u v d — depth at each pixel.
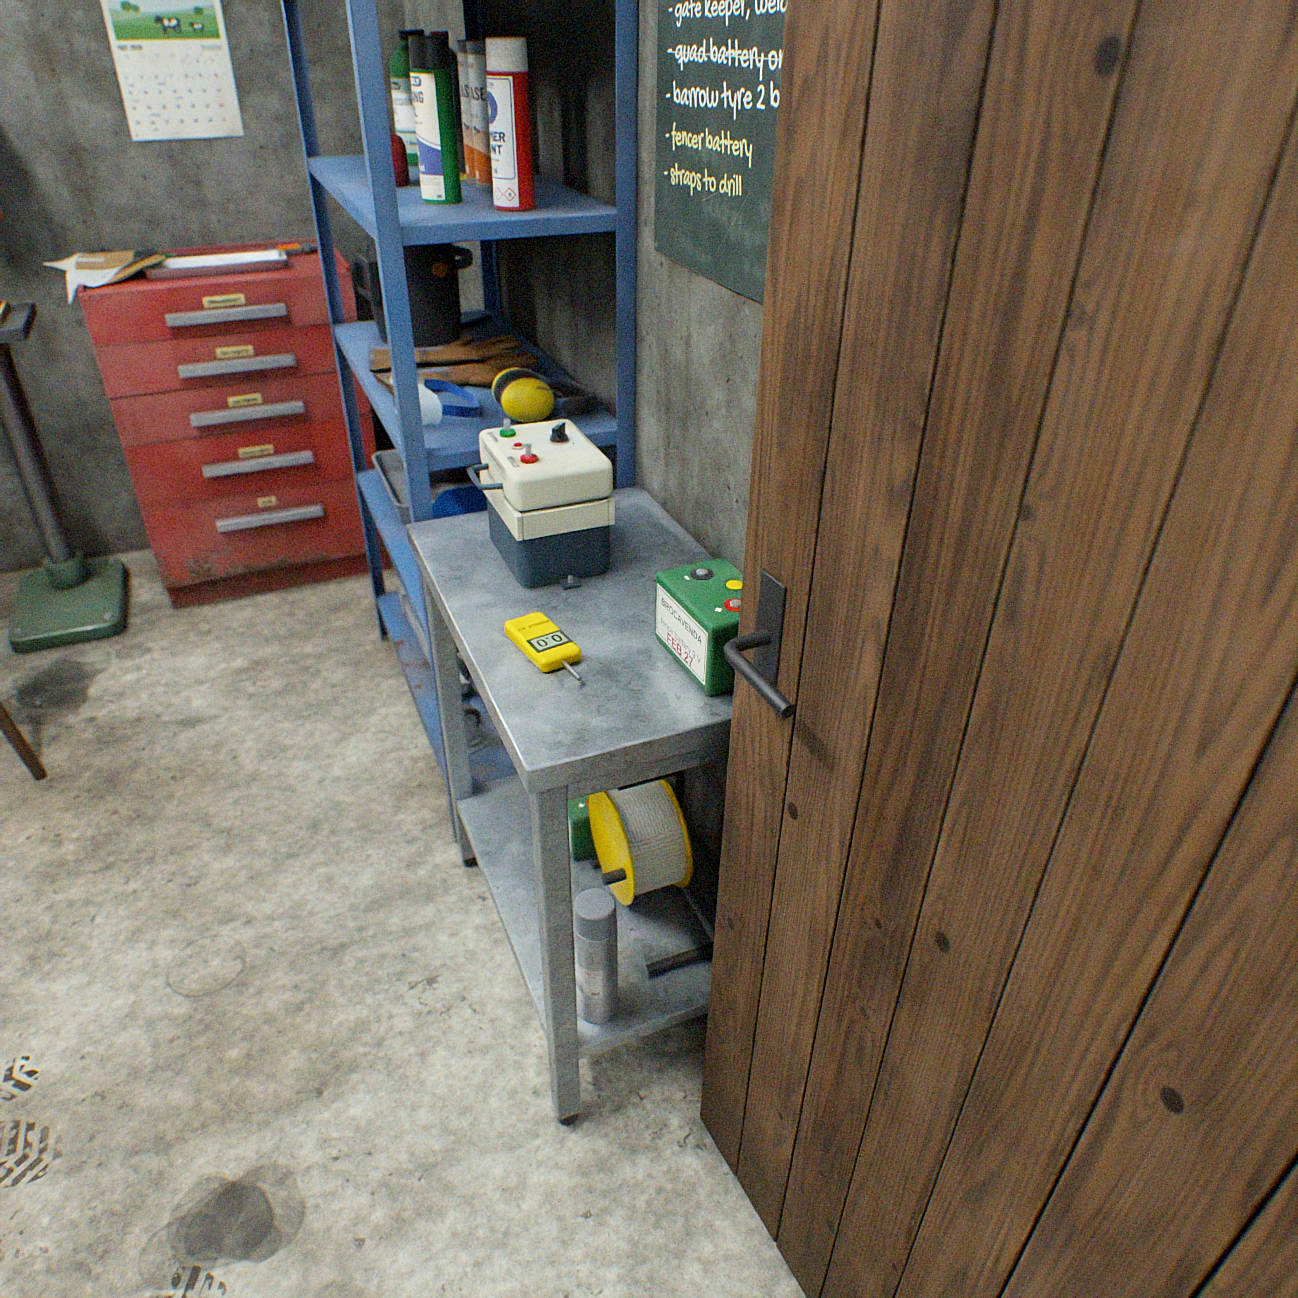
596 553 1.502
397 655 2.531
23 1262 1.408
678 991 1.595
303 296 2.616
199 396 2.642
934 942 0.883
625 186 1.552
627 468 1.824
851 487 0.831
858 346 0.777
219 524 2.811
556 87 1.797
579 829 1.789
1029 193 0.596
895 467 0.773
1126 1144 0.721
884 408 0.767
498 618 1.418
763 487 0.956
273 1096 1.640
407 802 2.255
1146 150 0.521
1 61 2.475
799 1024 1.179
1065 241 0.581
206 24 2.603
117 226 2.769
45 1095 1.631
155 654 2.751
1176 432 0.548
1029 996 0.782
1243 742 0.557
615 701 1.253
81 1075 1.664
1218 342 0.514
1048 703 0.687
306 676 2.671
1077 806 0.686
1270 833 0.555
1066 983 0.740
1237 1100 0.620
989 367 0.660
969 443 0.694
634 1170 1.545
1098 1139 0.748
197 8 2.577
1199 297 0.516
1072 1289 0.821
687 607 1.252
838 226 0.763
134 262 2.599
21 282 2.745
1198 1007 0.631
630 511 1.722
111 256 2.727
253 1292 1.384
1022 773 0.728
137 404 2.590
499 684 1.281
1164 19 0.494
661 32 1.366
